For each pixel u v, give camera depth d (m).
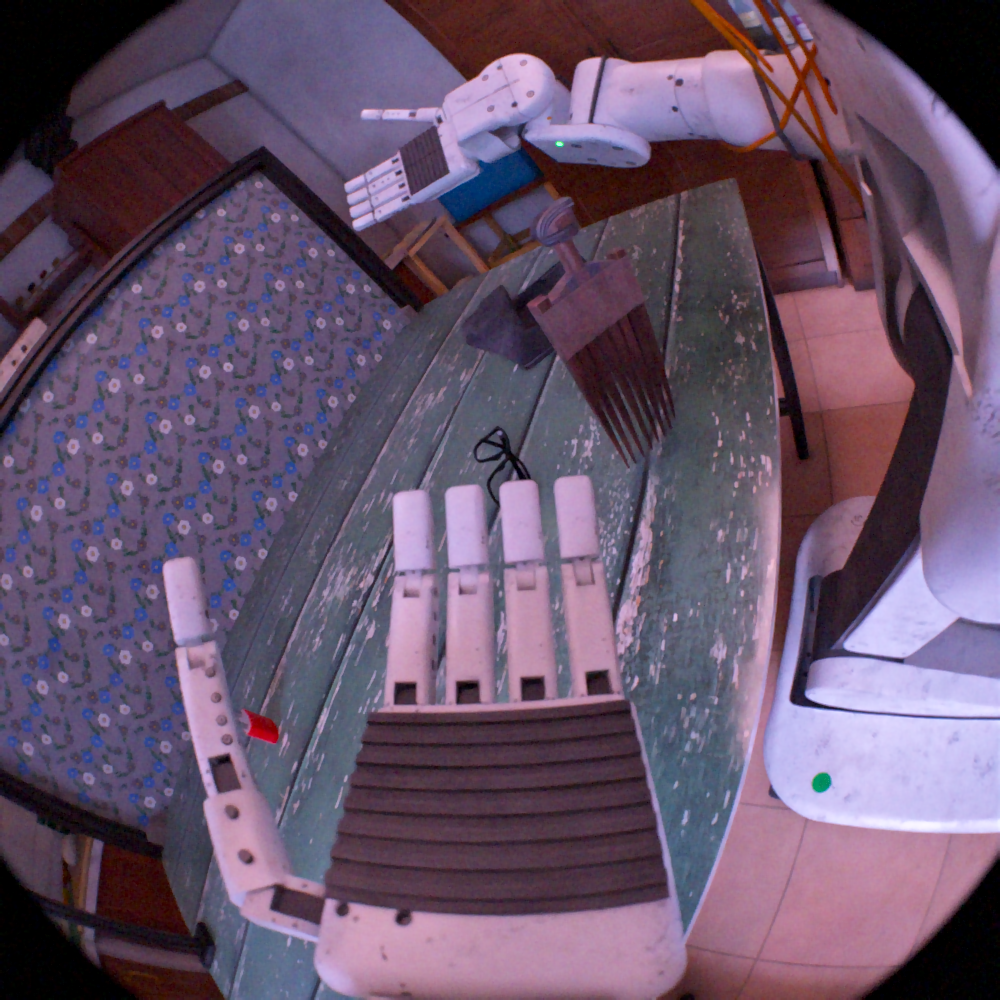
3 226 0.616
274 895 0.070
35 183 0.667
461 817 0.086
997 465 0.078
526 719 0.110
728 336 0.390
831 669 0.403
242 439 0.796
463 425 0.602
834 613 0.434
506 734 0.106
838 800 0.382
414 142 0.381
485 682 0.133
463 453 0.562
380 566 0.539
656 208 0.653
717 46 0.663
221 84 1.208
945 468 0.113
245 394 0.799
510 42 0.850
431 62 1.214
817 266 1.183
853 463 0.944
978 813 0.220
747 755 0.207
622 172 1.199
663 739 0.243
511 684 0.132
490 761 0.099
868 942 0.338
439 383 0.735
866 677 0.363
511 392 0.574
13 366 0.584
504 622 0.375
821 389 1.110
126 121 0.723
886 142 0.102
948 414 0.104
